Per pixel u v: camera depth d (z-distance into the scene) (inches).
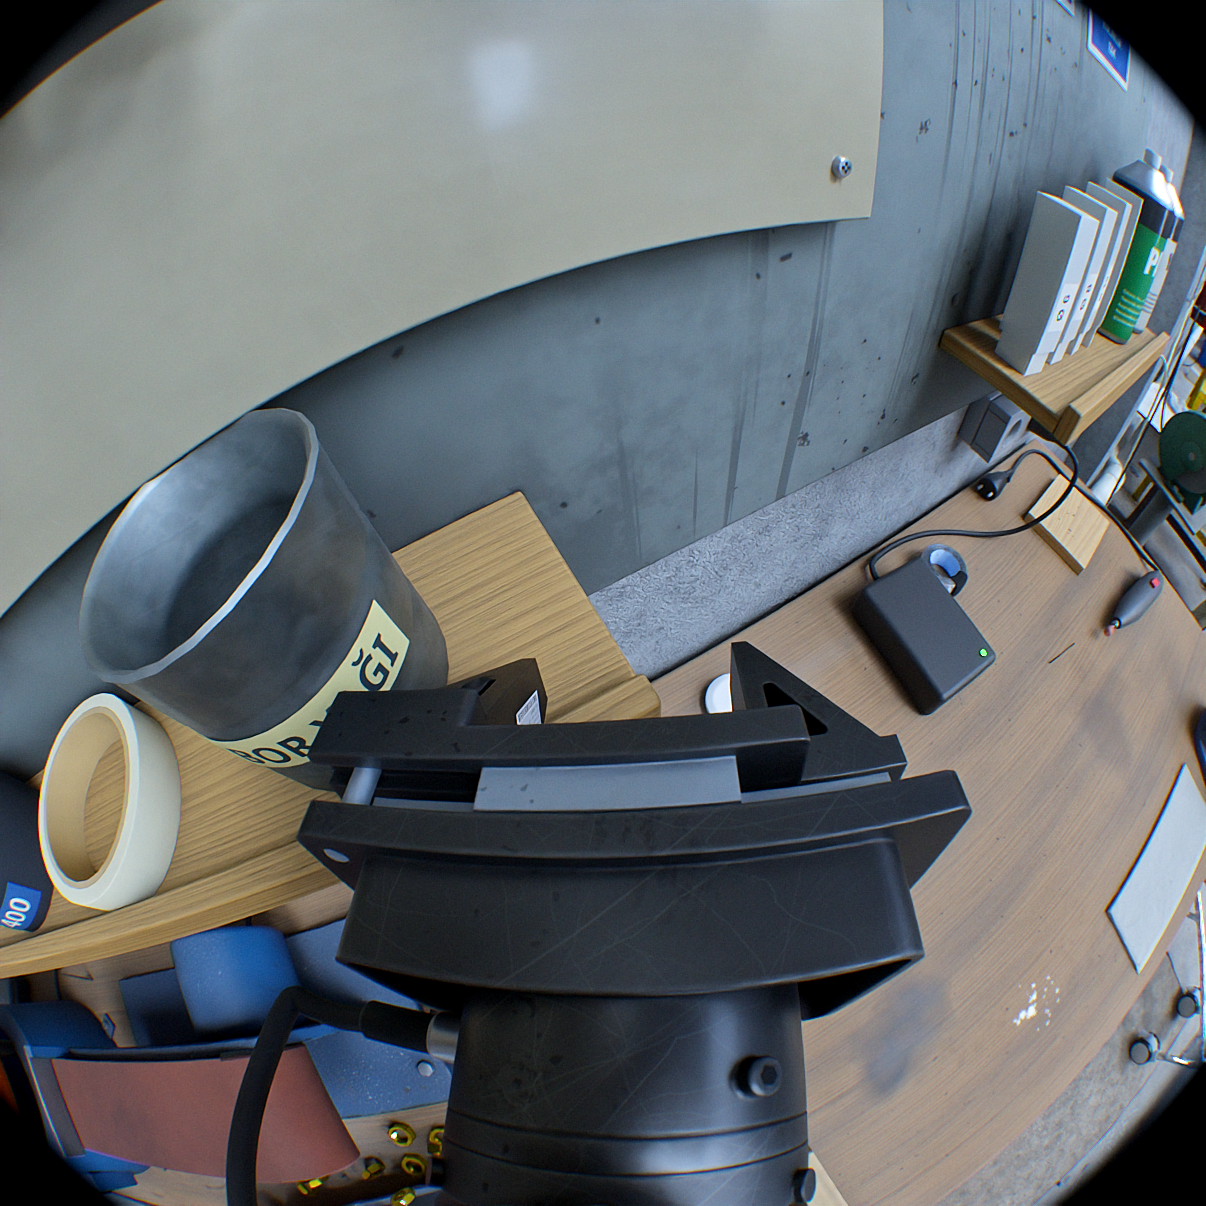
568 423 7.73
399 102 2.89
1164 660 15.78
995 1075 8.82
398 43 2.38
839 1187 7.81
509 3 2.38
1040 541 21.18
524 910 2.36
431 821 2.73
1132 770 13.73
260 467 5.09
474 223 4.23
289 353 4.32
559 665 6.49
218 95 1.97
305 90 2.38
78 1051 6.11
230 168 2.60
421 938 2.25
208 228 2.91
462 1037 2.20
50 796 5.10
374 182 3.43
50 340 2.53
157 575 4.65
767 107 4.06
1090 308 7.90
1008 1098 7.88
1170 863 10.39
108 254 2.43
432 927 2.31
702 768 2.89
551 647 6.64
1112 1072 16.85
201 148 2.28
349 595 4.28
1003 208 7.29
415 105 2.98
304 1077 7.85
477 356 6.15
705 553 15.71
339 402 5.66
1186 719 13.70
